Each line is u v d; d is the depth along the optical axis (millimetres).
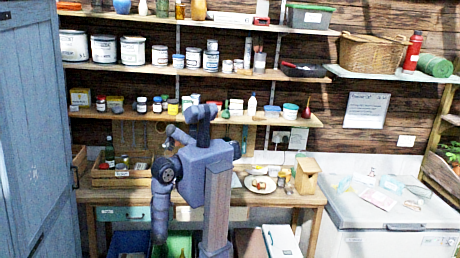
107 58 2081
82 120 2417
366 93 2561
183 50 2316
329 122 2630
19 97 1309
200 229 2861
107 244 2722
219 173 1522
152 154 2421
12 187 1261
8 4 1203
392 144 2760
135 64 2098
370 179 2539
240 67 2241
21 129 1332
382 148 2763
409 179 2714
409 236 2245
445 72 2253
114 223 2747
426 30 2453
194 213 2224
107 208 2140
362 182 2563
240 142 2591
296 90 2505
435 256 2332
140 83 2376
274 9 2283
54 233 1708
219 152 1630
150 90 2390
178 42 2279
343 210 2239
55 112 1671
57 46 1657
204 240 1678
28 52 1371
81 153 2254
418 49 2238
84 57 2089
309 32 2114
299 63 2398
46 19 1520
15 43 1272
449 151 2799
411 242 2266
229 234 2799
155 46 2186
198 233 2812
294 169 2517
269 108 2380
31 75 1403
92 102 2378
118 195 2122
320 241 2444
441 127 2652
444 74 2258
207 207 1602
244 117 2351
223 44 2329
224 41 2323
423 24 2430
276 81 2464
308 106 2562
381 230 2199
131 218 2142
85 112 2189
